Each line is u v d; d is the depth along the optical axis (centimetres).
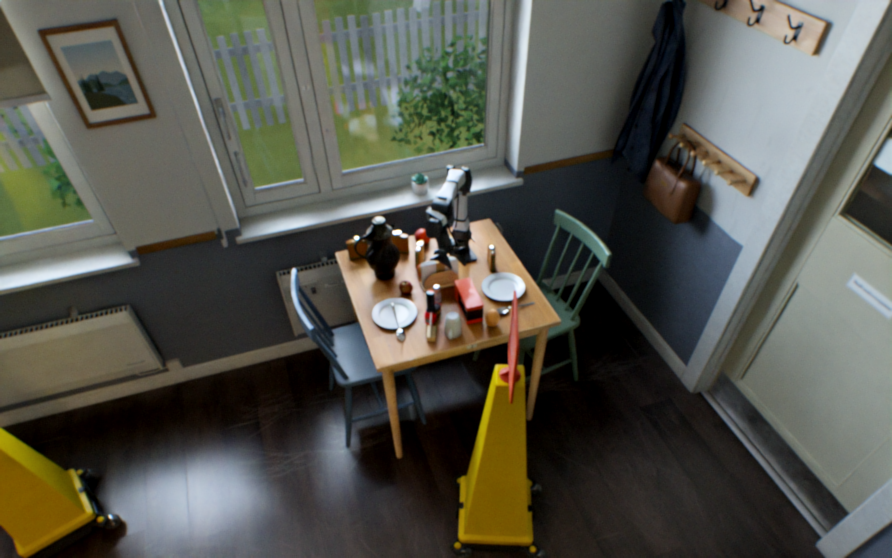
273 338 318.5
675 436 284.7
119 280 263.3
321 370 321.5
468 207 294.8
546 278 352.4
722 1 216.9
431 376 315.8
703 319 278.9
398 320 238.3
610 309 346.3
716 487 265.5
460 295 235.5
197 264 269.9
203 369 317.5
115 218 241.8
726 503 260.0
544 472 273.7
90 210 251.3
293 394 310.7
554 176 297.5
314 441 289.9
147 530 260.8
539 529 254.7
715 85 233.2
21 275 251.8
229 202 252.5
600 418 293.4
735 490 264.1
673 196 258.0
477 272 258.2
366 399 306.7
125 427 299.8
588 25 244.6
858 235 199.7
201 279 276.5
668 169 258.7
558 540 251.1
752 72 214.6
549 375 313.5
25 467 222.6
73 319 266.1
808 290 225.9
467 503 235.0
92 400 308.8
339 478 275.3
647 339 328.7
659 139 272.5
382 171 281.6
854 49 175.5
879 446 214.0
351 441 289.1
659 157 264.4
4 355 262.3
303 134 256.1
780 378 253.1
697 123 248.4
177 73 209.8
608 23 246.7
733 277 250.2
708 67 234.2
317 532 257.3
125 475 280.5
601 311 345.4
